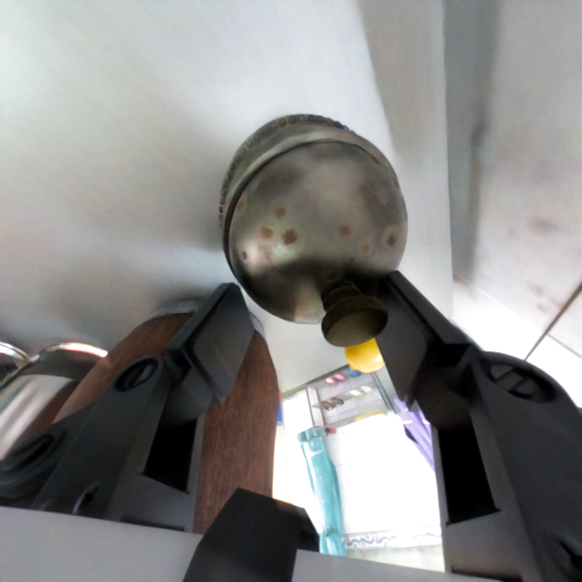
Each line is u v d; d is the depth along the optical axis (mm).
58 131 75
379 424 1670
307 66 73
